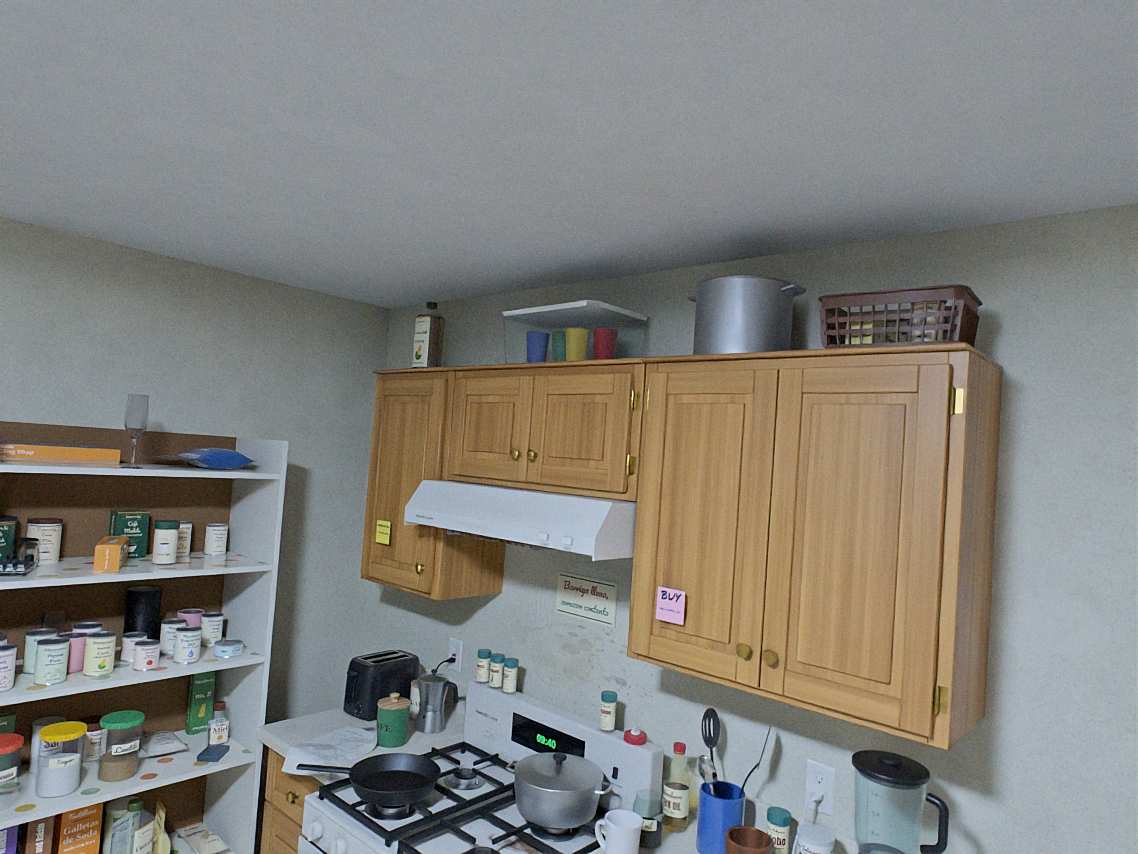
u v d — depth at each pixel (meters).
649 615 1.781
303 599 2.895
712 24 0.970
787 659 1.552
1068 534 1.490
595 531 1.752
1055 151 1.260
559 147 1.389
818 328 1.874
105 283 2.349
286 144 1.467
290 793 2.224
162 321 2.479
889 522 1.428
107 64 1.194
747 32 0.982
